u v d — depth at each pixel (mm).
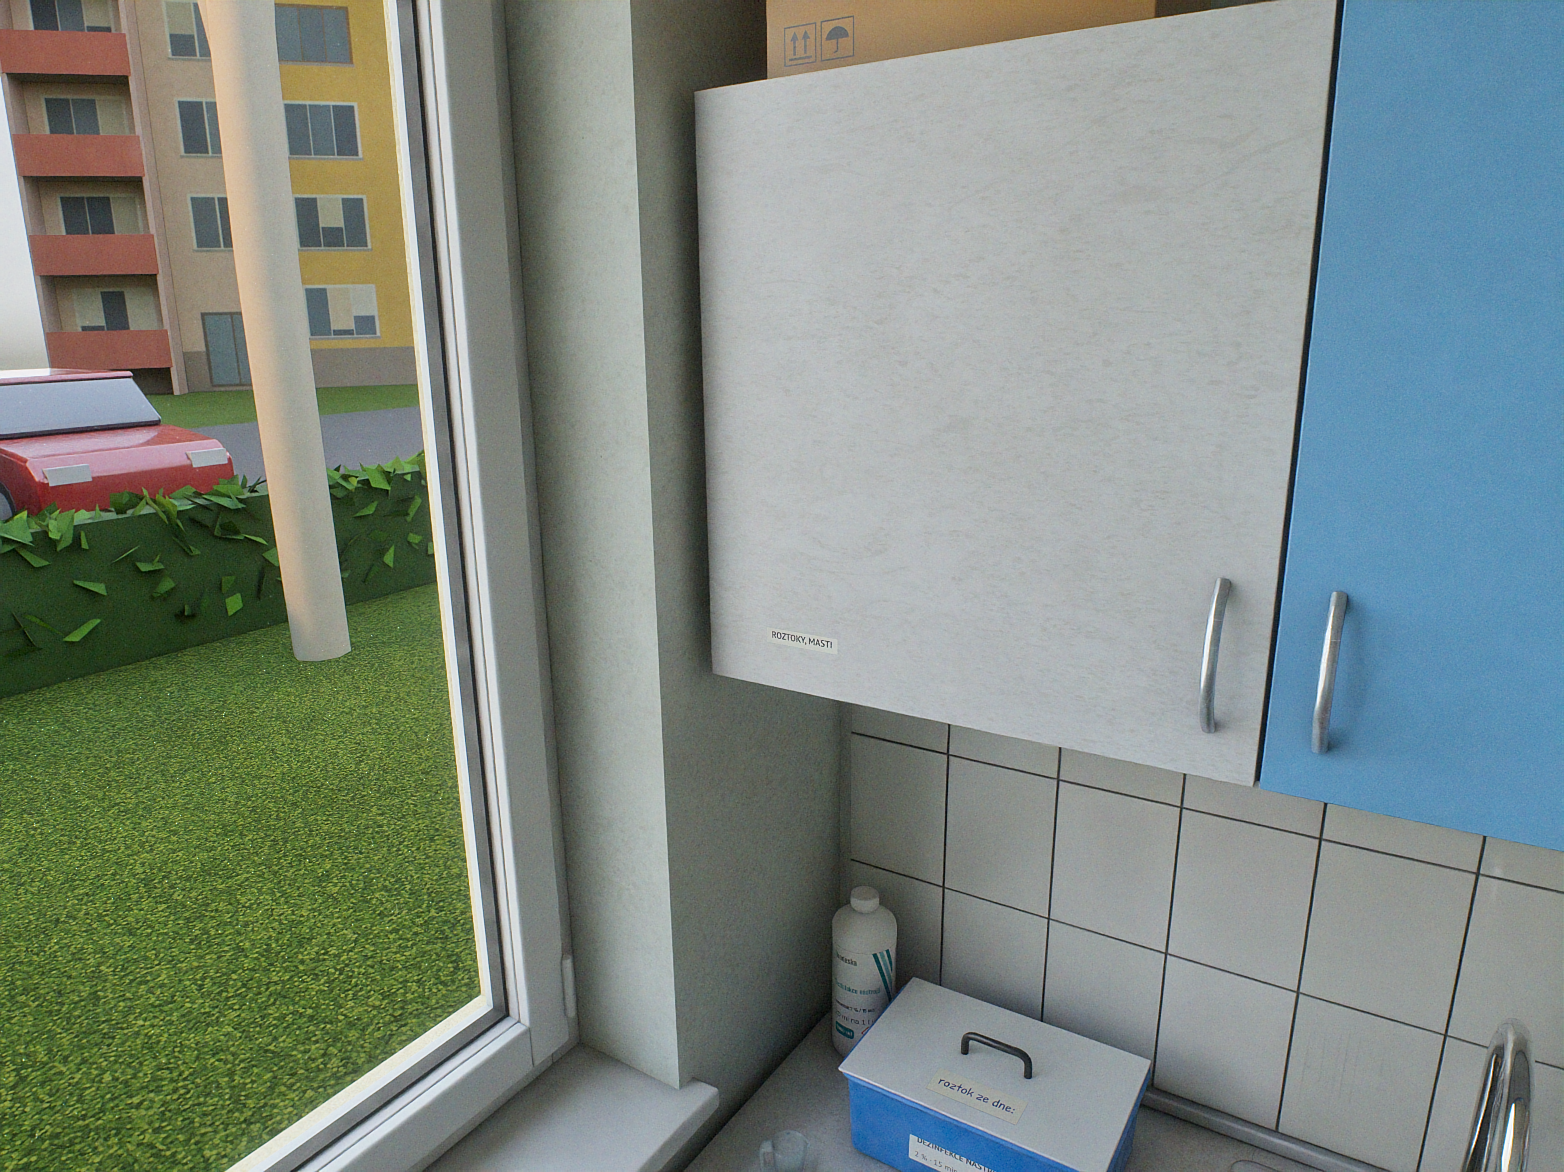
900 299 905
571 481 1087
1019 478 881
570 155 991
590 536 1090
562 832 1219
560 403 1071
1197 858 1197
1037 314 841
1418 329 698
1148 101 760
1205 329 774
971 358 881
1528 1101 838
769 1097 1324
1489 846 1025
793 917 1403
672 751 1117
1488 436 690
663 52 962
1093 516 853
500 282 1006
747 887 1289
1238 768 833
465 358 991
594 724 1152
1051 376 846
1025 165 820
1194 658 833
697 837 1179
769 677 1080
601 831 1186
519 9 986
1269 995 1185
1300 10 694
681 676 1114
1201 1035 1243
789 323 972
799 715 1346
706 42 1013
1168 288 782
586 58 955
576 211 1003
